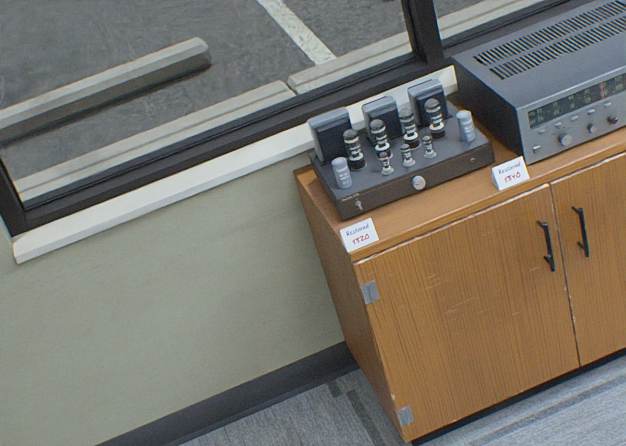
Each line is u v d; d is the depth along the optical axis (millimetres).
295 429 2787
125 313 2629
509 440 2567
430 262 2284
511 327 2438
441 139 2370
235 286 2689
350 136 2309
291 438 2764
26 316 2550
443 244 2272
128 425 2786
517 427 2595
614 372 2662
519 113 2227
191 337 2719
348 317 2606
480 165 2332
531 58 2393
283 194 2609
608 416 2549
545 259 2360
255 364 2819
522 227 2315
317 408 2831
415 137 2354
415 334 2363
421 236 2251
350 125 2371
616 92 2289
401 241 2240
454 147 2330
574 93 2258
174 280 2627
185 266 2619
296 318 2791
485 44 2510
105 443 2786
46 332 2586
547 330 2476
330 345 2865
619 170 2324
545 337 2484
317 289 2769
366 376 2710
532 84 2295
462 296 2353
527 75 2334
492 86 2333
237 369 2809
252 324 2758
